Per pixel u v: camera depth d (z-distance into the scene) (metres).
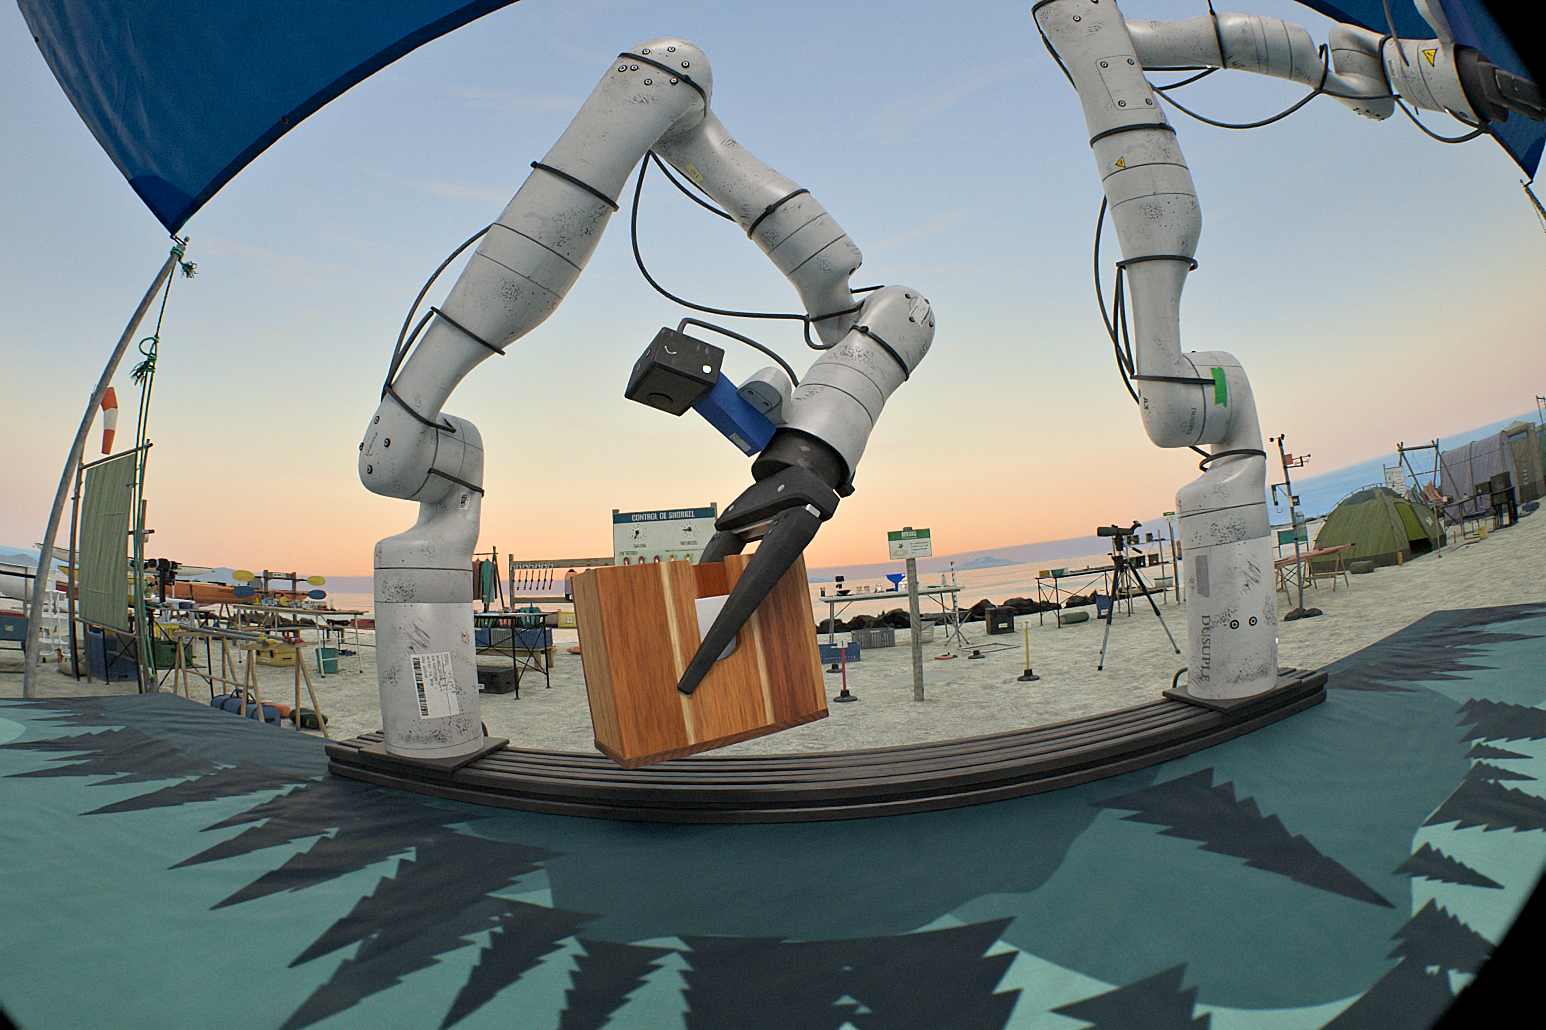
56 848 0.098
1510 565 1.330
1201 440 0.392
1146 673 3.096
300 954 0.134
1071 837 0.250
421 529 0.459
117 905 0.094
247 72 0.669
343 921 0.174
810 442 0.398
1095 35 0.314
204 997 0.073
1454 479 5.222
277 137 0.873
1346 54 0.148
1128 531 3.805
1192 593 0.380
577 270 0.451
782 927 0.212
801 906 0.232
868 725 3.107
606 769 0.417
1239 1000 0.065
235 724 0.483
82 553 2.438
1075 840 0.245
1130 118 0.332
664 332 0.364
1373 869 0.078
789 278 0.483
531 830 0.336
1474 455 4.499
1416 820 0.081
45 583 0.718
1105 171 0.381
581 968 0.175
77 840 0.121
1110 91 0.333
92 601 2.327
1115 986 0.110
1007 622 6.669
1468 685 0.139
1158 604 6.841
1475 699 0.116
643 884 0.263
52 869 0.079
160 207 0.991
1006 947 0.162
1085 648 4.567
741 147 0.473
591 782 0.377
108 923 0.076
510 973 0.164
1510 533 2.074
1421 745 0.132
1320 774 0.188
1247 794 0.215
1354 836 0.111
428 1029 0.112
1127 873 0.190
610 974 0.172
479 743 0.437
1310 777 0.192
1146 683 2.846
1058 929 0.164
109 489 2.458
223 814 0.250
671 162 0.482
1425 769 0.109
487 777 0.380
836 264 0.452
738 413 0.397
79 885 0.085
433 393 0.423
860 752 0.424
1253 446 0.347
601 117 0.389
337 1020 0.099
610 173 0.408
